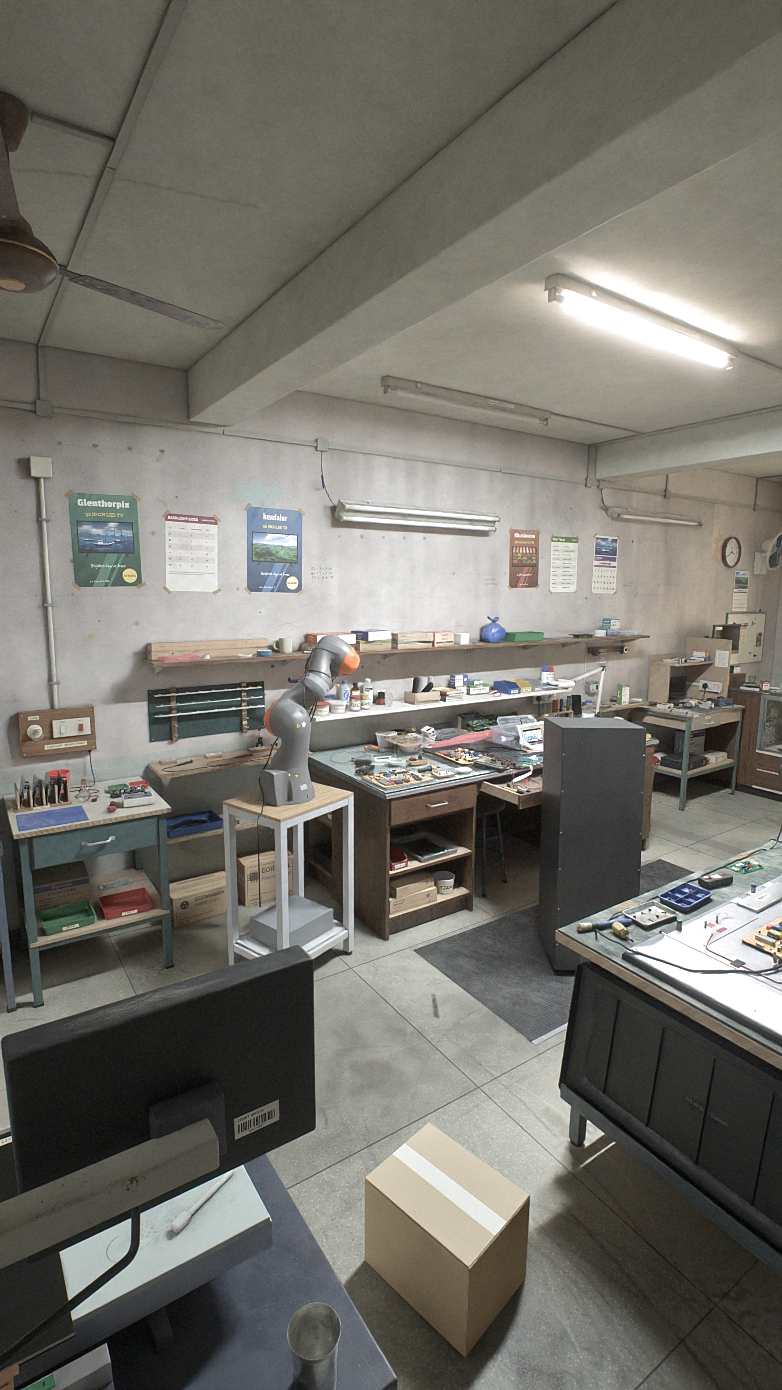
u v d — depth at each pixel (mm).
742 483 6308
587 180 1353
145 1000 744
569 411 4109
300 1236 1080
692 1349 1529
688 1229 1834
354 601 4093
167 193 1823
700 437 4406
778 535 6296
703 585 6159
